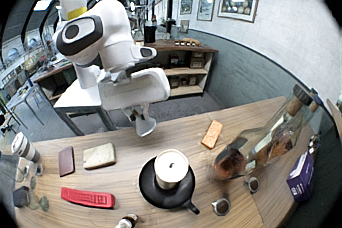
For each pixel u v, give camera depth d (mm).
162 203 186
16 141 107
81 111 454
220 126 372
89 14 123
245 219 156
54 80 1152
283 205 143
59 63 979
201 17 1594
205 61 1653
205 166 283
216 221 169
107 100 258
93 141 310
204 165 285
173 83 1847
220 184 243
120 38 173
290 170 228
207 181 251
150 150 312
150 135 350
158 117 1615
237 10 850
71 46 122
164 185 159
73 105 422
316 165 169
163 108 1756
